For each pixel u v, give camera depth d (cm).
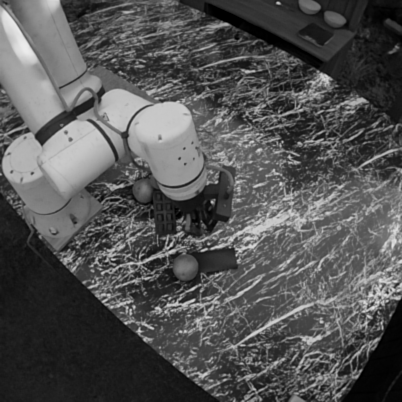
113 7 163.7
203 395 151.7
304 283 96.9
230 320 90.5
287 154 119.9
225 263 97.9
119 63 139.1
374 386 117.1
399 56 284.7
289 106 132.0
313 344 87.9
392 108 190.6
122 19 157.3
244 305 92.8
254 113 128.6
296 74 142.6
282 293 95.1
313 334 89.4
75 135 57.2
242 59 144.8
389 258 102.1
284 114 129.5
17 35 51.9
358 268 100.0
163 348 85.5
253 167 116.0
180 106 56.7
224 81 136.5
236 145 120.2
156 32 152.0
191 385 154.0
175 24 156.2
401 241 105.4
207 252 99.2
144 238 100.9
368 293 96.0
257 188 112.0
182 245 100.6
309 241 103.7
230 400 79.4
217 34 153.6
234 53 146.6
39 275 175.4
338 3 173.0
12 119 121.1
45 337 159.0
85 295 172.9
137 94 129.4
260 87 136.3
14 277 173.3
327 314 92.4
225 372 83.3
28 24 63.6
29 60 53.1
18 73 51.8
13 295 168.1
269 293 94.9
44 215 88.6
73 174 56.4
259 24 171.1
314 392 80.8
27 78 52.6
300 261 100.3
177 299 92.6
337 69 199.8
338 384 81.9
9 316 160.9
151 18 158.4
